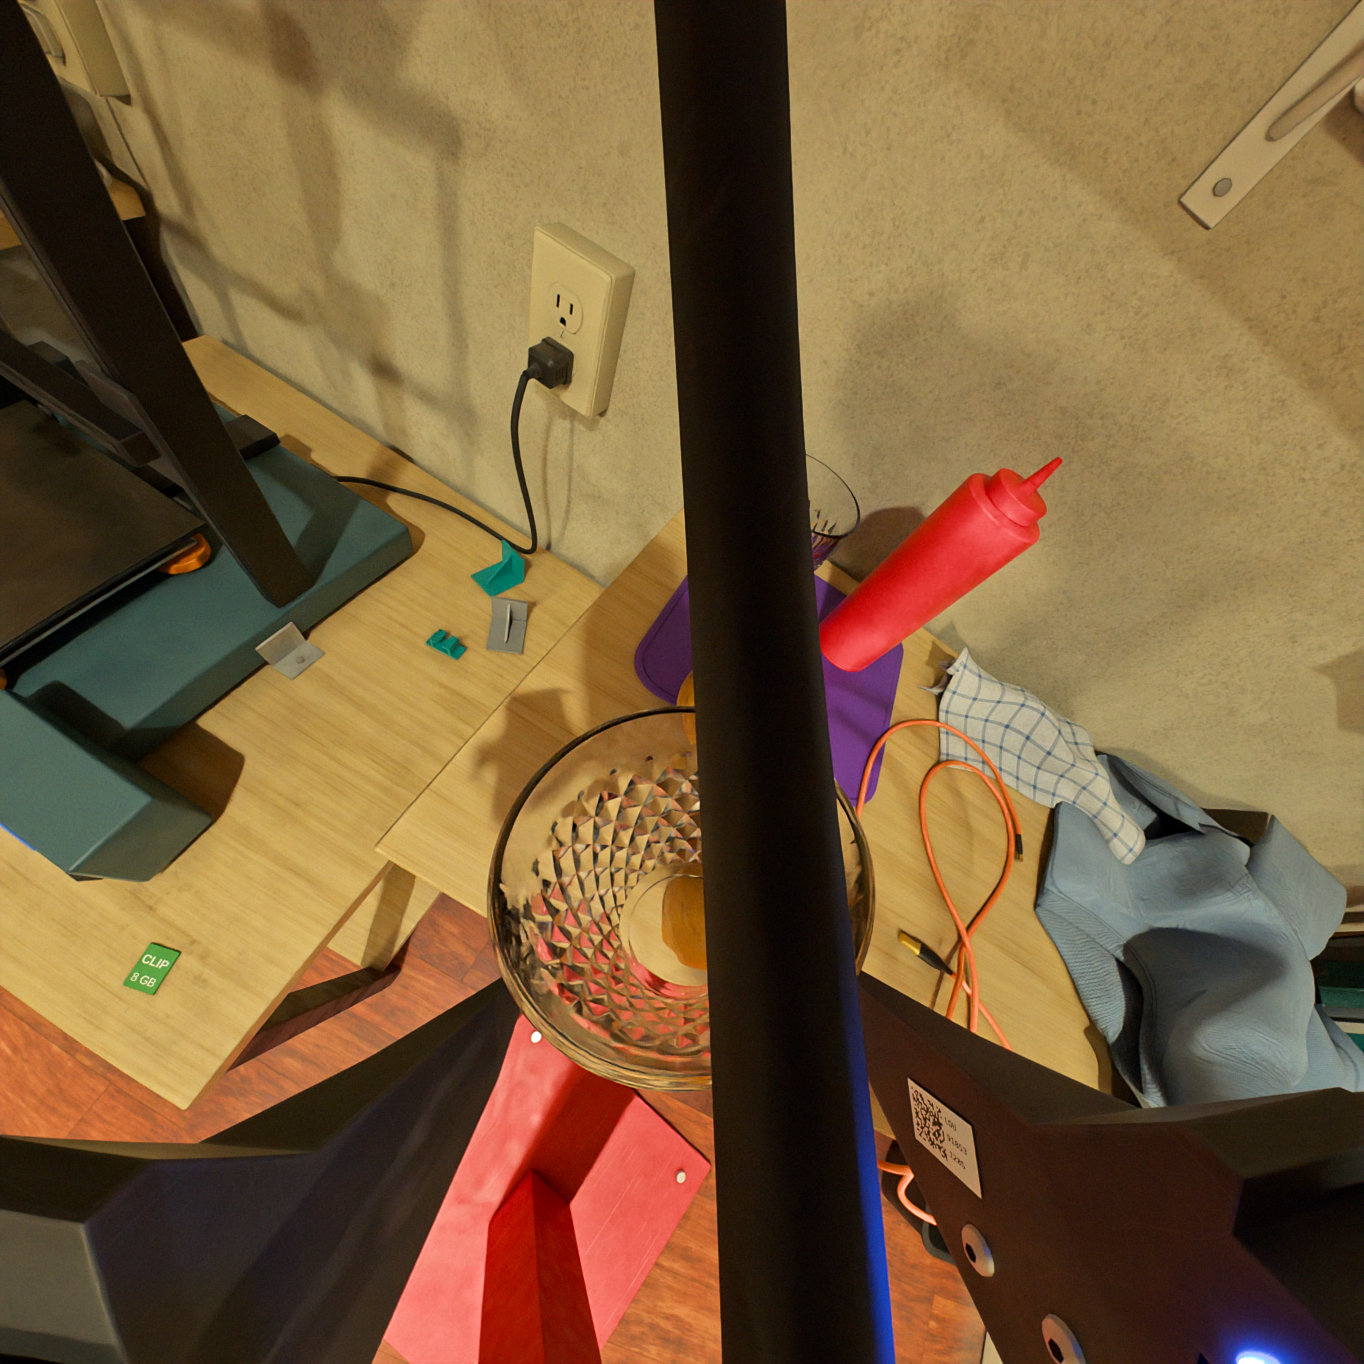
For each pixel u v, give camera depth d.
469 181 0.321
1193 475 0.273
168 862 0.327
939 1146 0.069
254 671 0.415
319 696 0.427
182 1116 0.635
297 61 0.292
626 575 0.332
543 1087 0.816
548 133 0.280
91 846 0.262
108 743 0.315
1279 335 0.210
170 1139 0.618
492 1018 0.089
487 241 0.351
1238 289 0.206
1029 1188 0.053
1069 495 0.315
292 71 0.299
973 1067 0.065
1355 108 0.145
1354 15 0.129
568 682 0.279
